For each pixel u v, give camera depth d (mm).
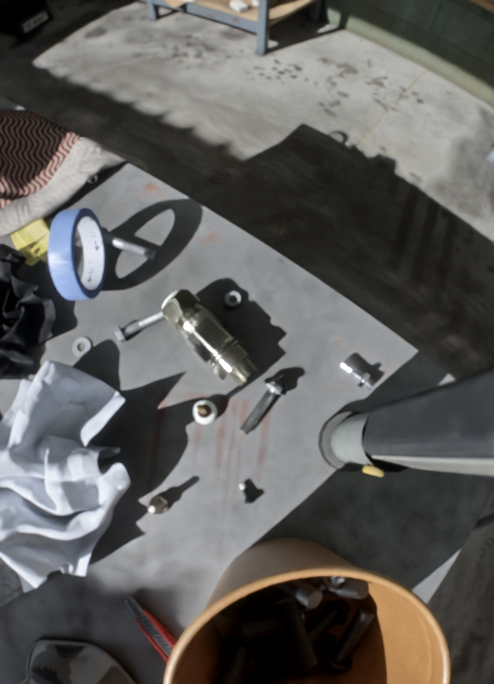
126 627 292
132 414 352
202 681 209
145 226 413
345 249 1350
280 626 249
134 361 368
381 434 195
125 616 295
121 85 1649
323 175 1453
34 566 249
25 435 286
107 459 340
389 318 1272
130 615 295
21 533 267
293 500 330
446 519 321
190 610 298
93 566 309
